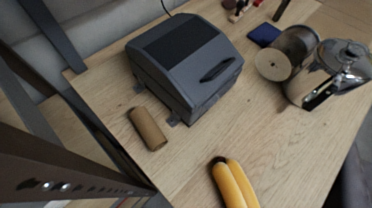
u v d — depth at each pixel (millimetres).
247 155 413
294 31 483
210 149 415
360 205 533
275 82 524
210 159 404
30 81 458
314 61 390
